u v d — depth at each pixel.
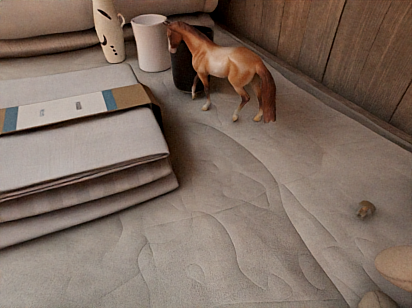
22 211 0.331
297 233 0.353
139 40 0.648
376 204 0.381
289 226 0.360
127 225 0.362
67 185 0.352
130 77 0.518
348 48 0.618
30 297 0.299
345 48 0.625
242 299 0.295
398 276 0.227
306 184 0.411
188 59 0.543
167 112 0.557
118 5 0.723
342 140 0.485
